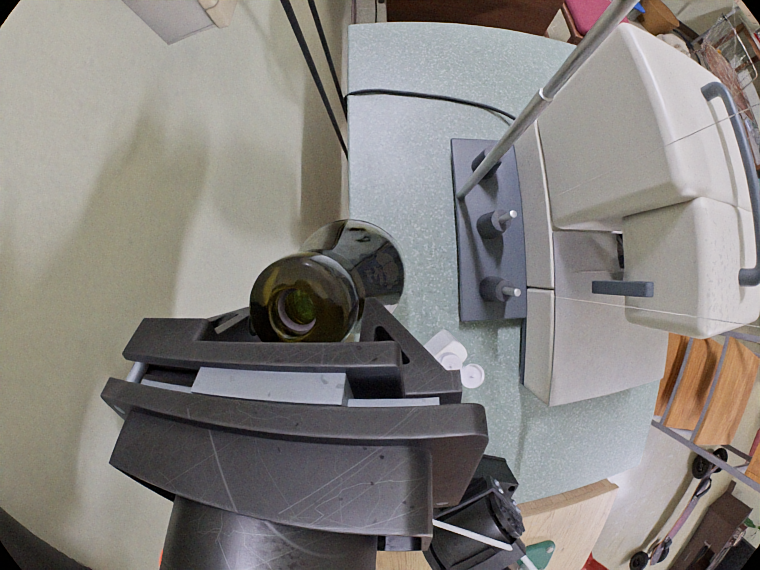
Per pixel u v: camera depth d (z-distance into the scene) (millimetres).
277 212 330
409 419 57
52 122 56
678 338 1025
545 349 300
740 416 615
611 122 158
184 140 154
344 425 57
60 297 73
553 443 380
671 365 1030
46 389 59
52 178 63
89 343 87
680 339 1024
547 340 296
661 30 911
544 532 375
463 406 57
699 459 1033
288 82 340
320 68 515
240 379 70
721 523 773
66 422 65
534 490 383
